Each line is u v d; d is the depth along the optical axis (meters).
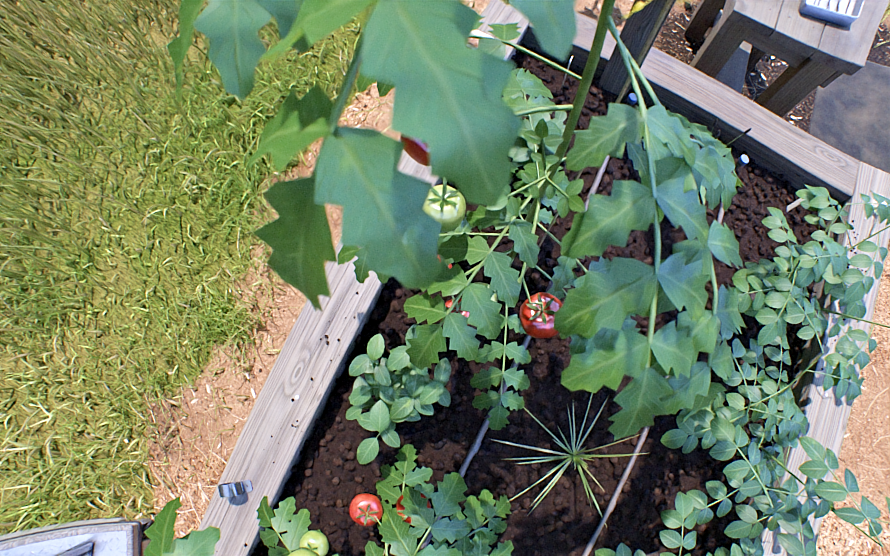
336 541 1.042
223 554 0.939
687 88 1.224
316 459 1.090
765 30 1.153
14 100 1.891
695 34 1.936
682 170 0.307
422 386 0.970
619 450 1.095
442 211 0.481
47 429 1.525
